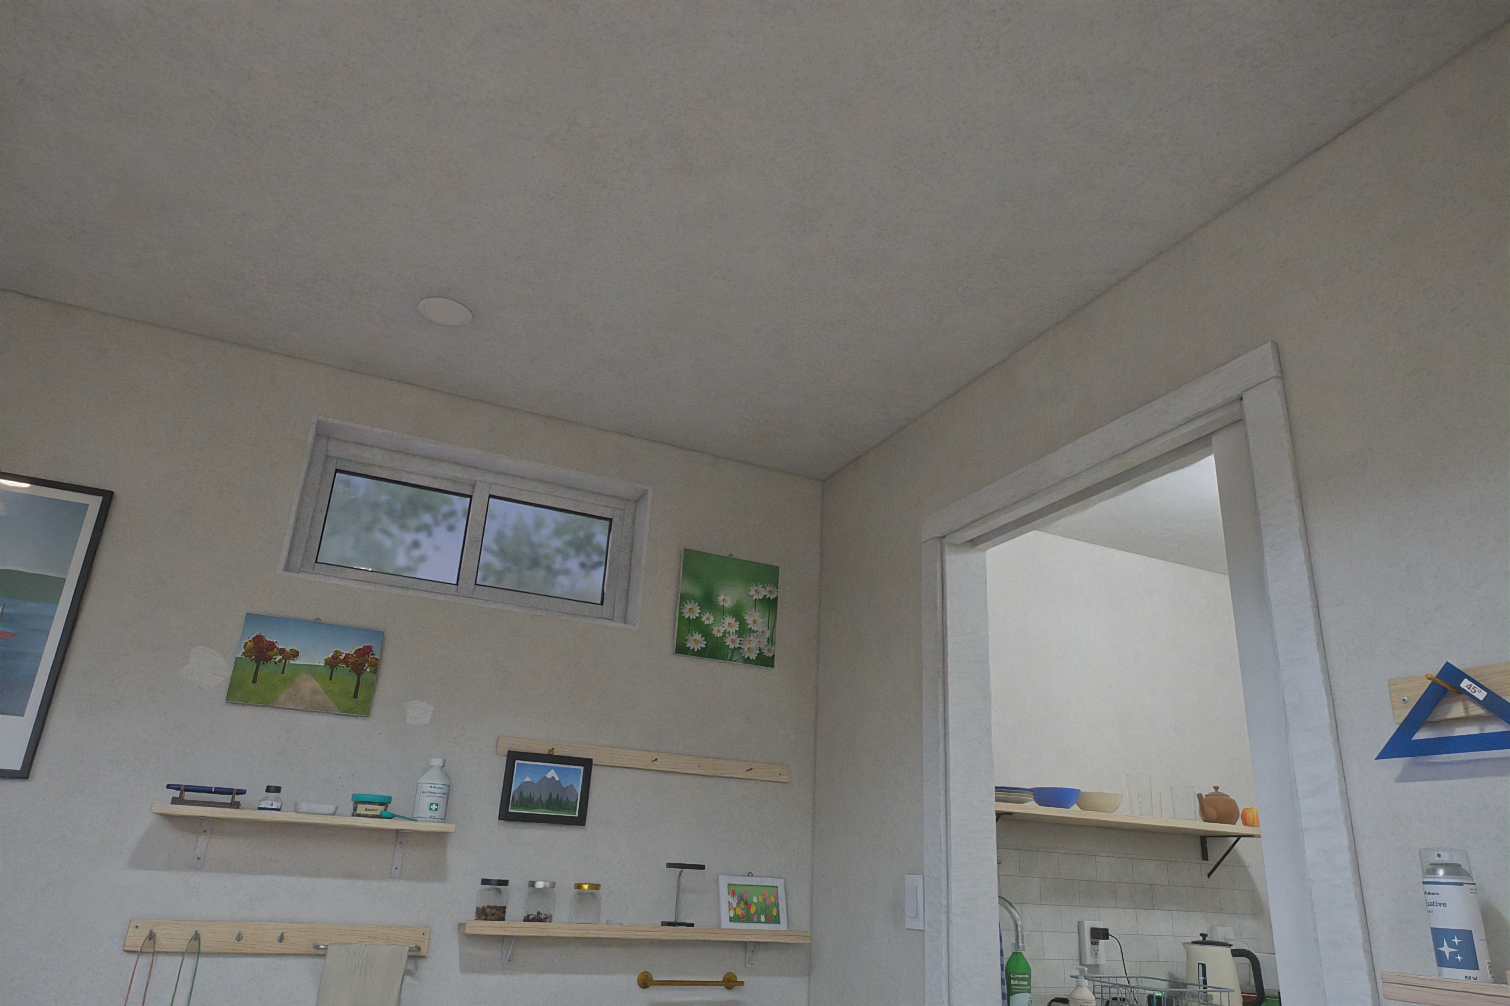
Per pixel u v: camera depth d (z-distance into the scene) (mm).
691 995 2390
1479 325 1296
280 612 2252
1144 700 3315
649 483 2757
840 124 1587
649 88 1535
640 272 2011
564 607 2663
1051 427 2063
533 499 2717
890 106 1545
